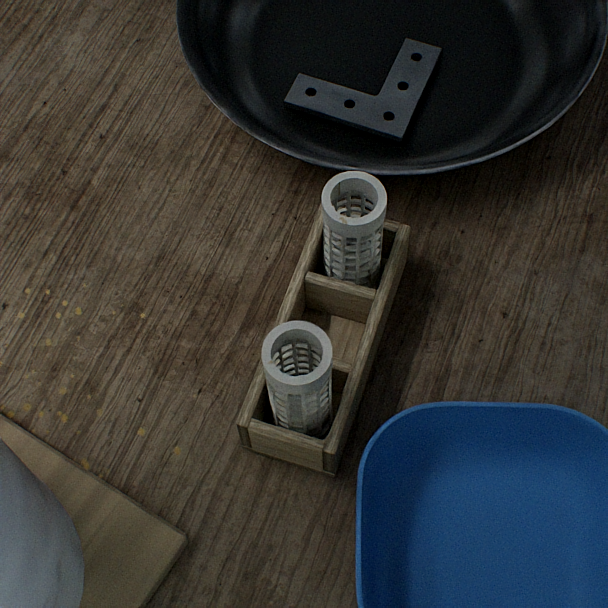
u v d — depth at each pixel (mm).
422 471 375
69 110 476
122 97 479
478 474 374
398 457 369
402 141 457
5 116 476
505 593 356
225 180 453
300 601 362
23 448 383
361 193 379
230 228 441
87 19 504
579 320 413
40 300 426
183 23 450
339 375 378
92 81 484
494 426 361
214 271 430
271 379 334
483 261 428
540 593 355
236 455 390
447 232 436
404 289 423
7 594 284
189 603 363
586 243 431
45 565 311
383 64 478
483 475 374
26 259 437
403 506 370
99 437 395
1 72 489
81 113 475
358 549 325
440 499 373
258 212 444
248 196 449
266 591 364
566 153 454
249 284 427
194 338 415
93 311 423
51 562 317
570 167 450
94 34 499
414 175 423
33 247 439
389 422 346
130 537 365
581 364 403
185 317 420
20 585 291
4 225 446
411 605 354
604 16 443
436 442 370
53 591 321
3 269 434
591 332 410
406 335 412
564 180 447
